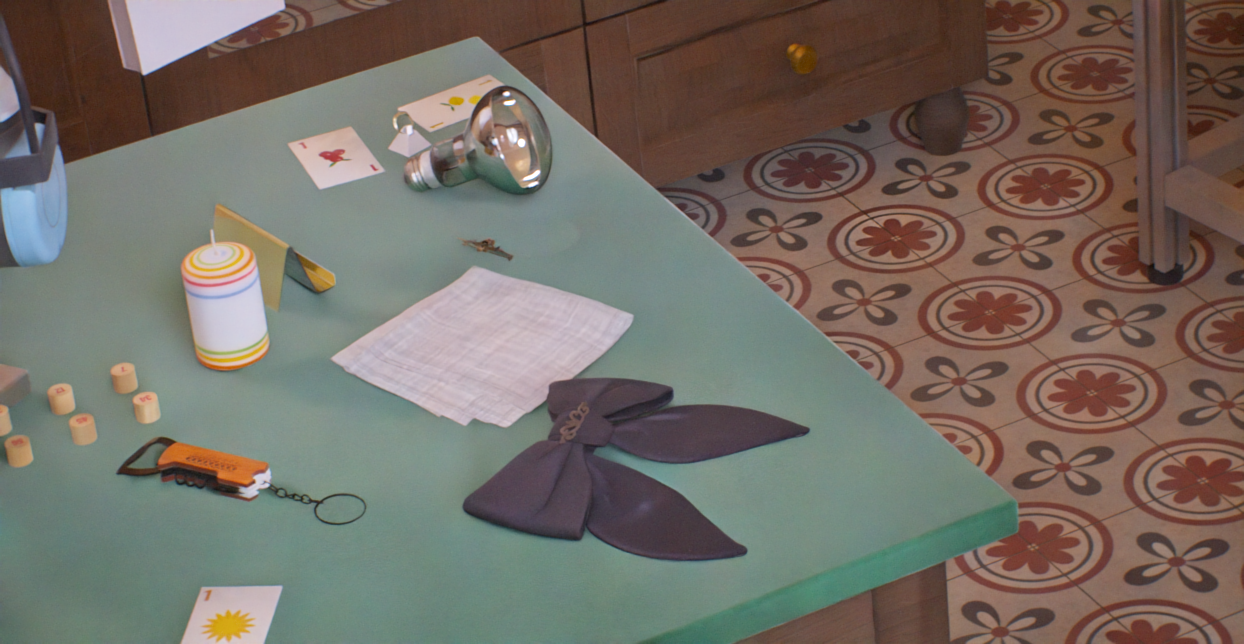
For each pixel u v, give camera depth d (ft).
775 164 13.615
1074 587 11.020
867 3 12.937
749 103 12.894
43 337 7.988
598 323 7.723
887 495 7.095
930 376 12.175
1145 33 12.096
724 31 12.713
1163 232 12.401
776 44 12.814
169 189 8.550
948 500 7.058
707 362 7.606
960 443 11.792
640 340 7.714
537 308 7.809
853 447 7.260
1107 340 12.262
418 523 7.177
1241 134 12.491
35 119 7.449
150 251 8.289
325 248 8.216
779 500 7.118
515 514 7.072
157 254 8.272
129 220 8.433
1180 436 11.696
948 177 13.388
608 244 8.097
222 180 8.563
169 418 7.629
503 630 6.825
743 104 12.883
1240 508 11.301
